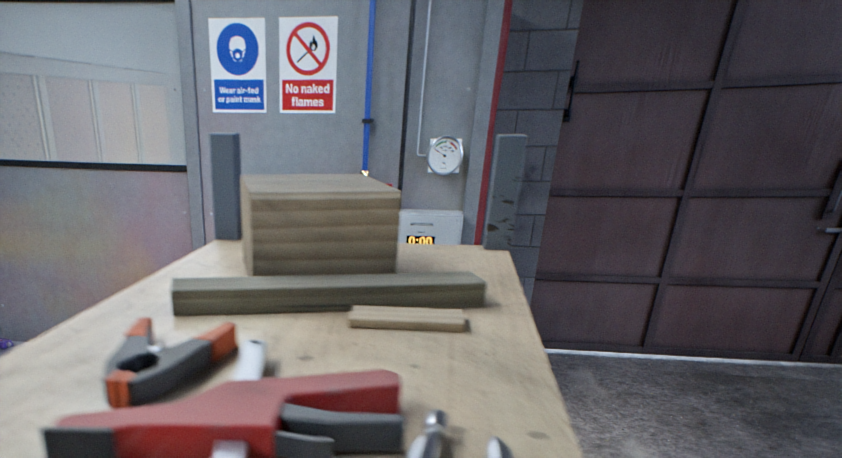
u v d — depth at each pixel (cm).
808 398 483.3
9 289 300.1
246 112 248.6
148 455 36.8
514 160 88.1
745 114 480.7
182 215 270.0
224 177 96.3
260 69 241.6
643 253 530.3
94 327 60.3
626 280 538.2
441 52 228.6
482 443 39.7
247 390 40.4
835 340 530.6
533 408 44.4
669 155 499.0
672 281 532.2
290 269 69.5
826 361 537.0
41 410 43.8
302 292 63.9
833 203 490.8
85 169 269.8
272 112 246.9
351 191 67.3
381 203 67.6
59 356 53.3
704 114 483.3
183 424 36.1
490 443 37.1
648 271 535.2
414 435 40.7
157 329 59.9
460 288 65.4
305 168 253.0
